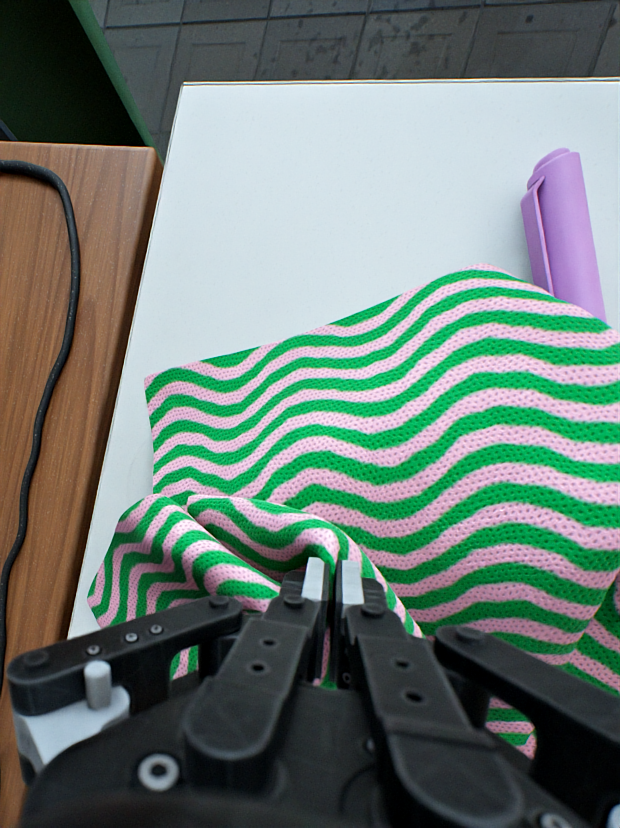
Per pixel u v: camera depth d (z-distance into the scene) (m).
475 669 0.083
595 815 0.067
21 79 0.629
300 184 0.203
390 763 0.053
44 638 0.326
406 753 0.052
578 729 0.068
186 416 0.227
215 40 0.943
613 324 0.169
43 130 0.697
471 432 0.157
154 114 1.003
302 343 0.205
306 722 0.070
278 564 0.172
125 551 0.221
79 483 0.304
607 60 0.733
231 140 0.211
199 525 0.183
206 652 0.109
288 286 0.209
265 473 0.185
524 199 0.167
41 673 0.085
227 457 0.204
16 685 0.083
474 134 0.179
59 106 0.691
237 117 0.210
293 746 0.066
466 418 0.158
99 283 0.285
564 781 0.070
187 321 0.227
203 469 0.212
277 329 0.212
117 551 0.226
